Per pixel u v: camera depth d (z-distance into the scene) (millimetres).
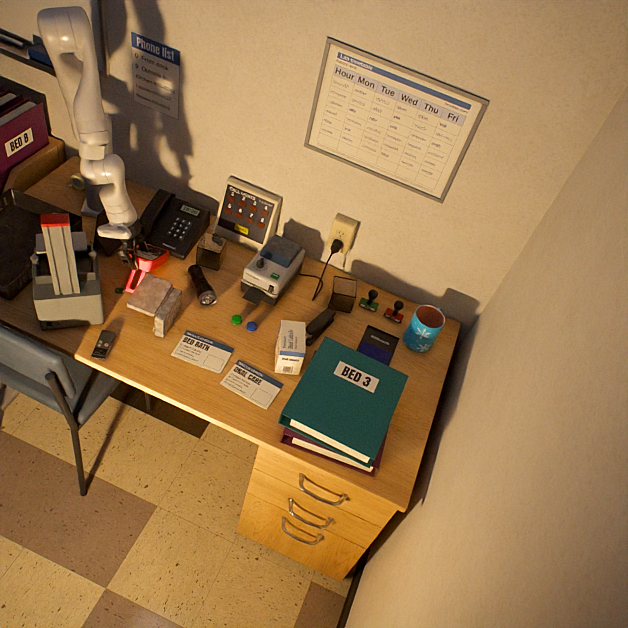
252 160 1809
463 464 1267
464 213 1664
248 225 1900
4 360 1605
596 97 1336
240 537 2051
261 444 1501
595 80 1313
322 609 1955
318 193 1802
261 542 2009
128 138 1932
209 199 1984
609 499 609
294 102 1622
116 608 1825
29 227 1790
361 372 1580
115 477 2093
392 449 1560
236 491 2157
